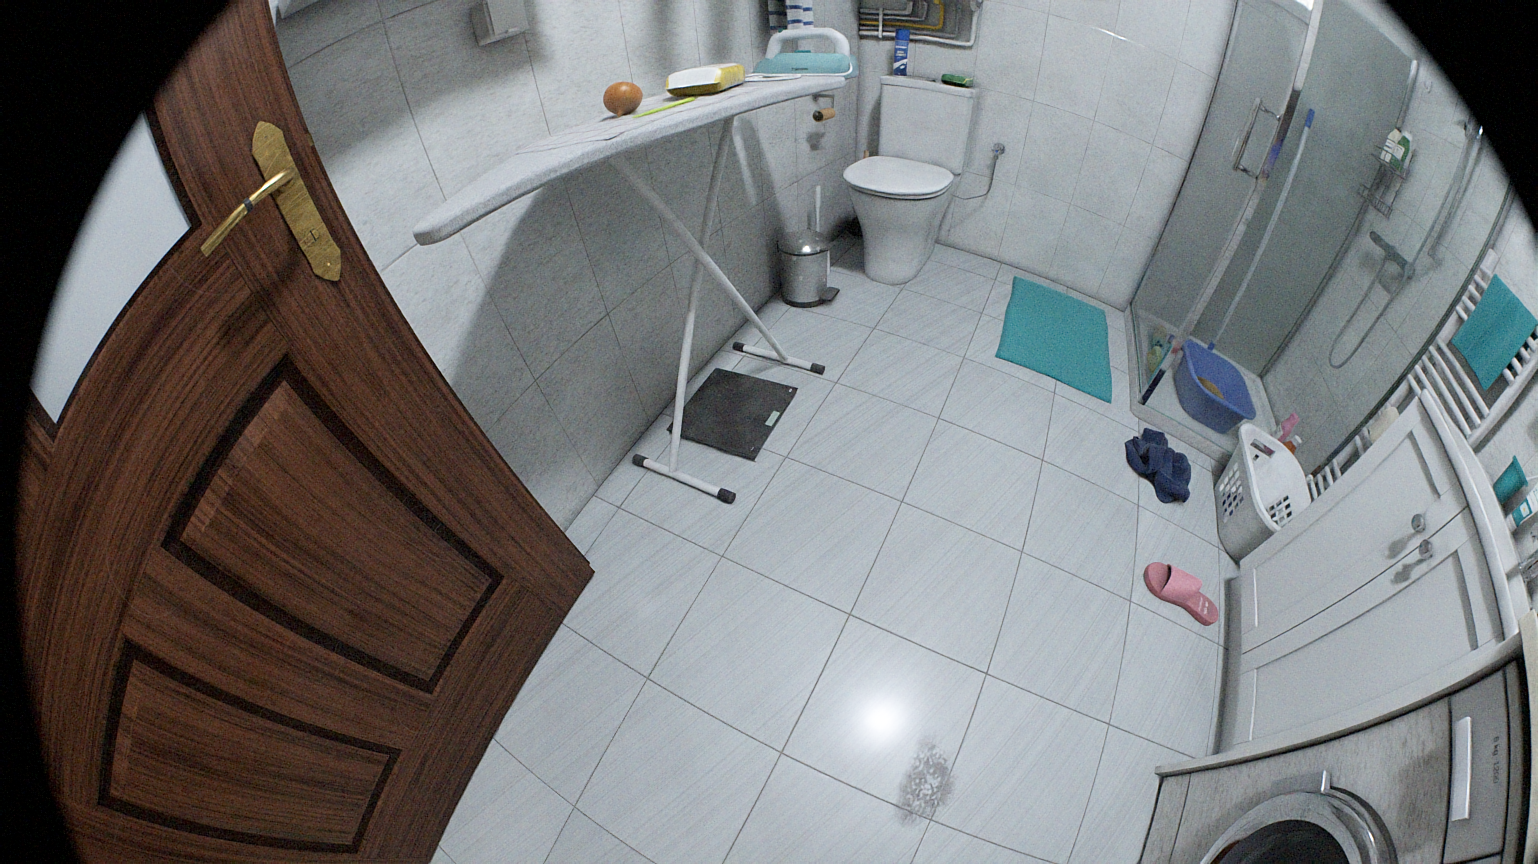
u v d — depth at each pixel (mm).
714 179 797
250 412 256
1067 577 1046
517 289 700
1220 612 976
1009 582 1044
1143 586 1025
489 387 747
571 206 703
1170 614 984
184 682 195
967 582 1048
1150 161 1057
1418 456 326
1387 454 417
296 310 263
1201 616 948
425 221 344
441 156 408
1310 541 660
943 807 814
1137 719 866
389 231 408
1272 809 398
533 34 374
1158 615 985
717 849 784
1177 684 895
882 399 1335
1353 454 787
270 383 271
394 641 567
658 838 791
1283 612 698
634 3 466
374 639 526
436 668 681
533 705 917
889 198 1258
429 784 692
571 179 663
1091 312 1617
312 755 415
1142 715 869
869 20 1042
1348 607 488
